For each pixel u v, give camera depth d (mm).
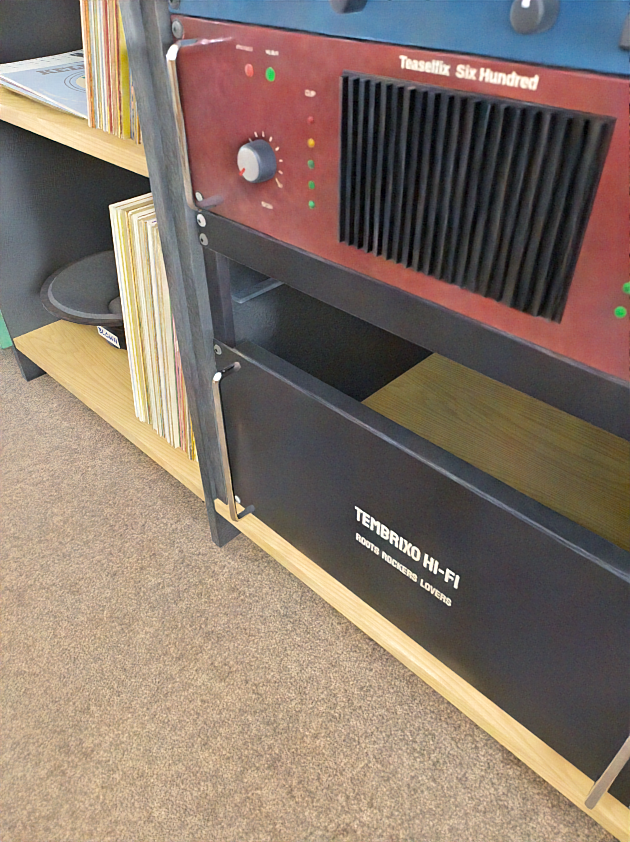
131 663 678
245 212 471
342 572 627
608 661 420
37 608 733
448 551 488
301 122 391
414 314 399
